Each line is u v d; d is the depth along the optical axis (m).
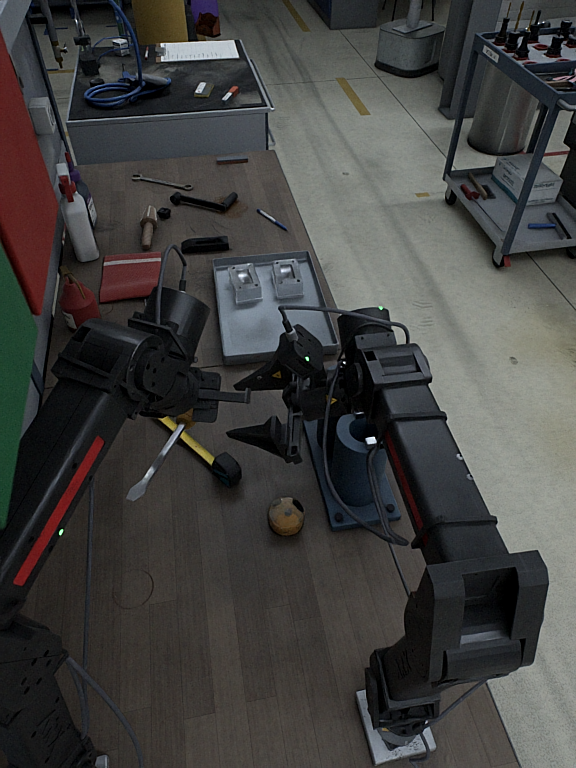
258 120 1.876
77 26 2.040
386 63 4.848
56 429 0.439
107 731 0.736
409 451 0.480
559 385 2.351
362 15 5.665
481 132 3.766
